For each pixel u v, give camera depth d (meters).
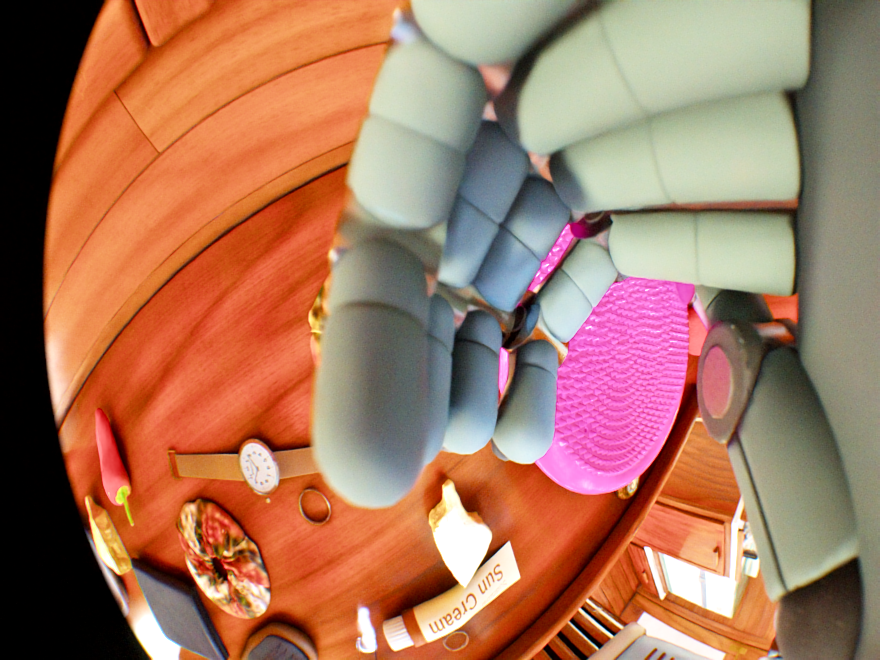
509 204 0.053
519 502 0.247
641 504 0.315
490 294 0.064
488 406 0.055
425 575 0.186
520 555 0.237
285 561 0.121
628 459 0.283
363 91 0.149
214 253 0.129
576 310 0.070
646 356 0.329
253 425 0.135
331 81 0.122
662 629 1.094
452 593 0.180
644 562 1.284
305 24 0.077
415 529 0.192
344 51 0.111
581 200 0.058
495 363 0.061
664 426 0.319
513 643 0.205
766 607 0.702
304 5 0.068
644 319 0.330
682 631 0.988
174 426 0.082
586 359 0.258
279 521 0.129
